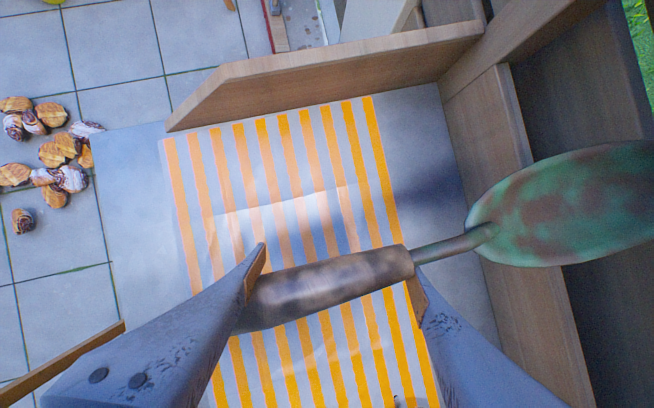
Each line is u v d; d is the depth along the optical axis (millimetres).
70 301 1142
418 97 400
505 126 296
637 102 241
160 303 357
